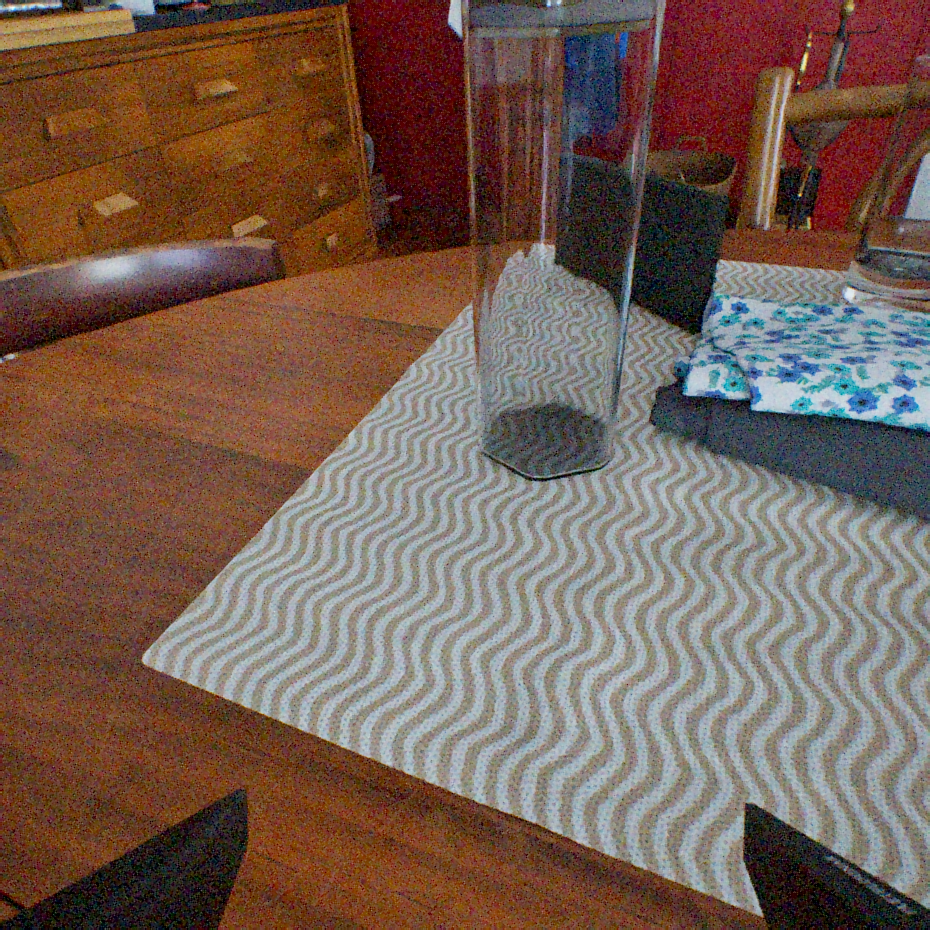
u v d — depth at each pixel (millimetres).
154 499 326
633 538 284
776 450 305
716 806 195
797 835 96
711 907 176
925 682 224
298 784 208
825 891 84
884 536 280
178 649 251
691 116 2520
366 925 176
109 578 284
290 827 197
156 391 412
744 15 2282
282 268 580
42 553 299
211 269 576
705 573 268
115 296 577
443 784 205
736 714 218
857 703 219
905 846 184
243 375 423
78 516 319
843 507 295
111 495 330
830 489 305
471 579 272
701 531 288
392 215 3028
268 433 368
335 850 192
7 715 233
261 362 436
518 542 287
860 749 207
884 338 358
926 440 294
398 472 332
